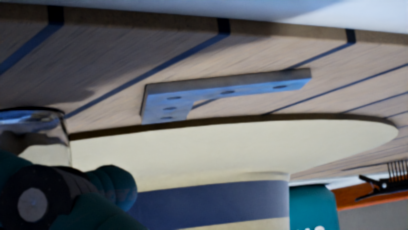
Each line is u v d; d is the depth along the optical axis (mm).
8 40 193
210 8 206
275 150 417
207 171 426
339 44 244
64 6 188
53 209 146
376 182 771
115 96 278
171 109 297
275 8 213
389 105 389
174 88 265
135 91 274
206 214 429
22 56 209
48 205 146
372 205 1191
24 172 150
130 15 198
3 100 260
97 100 281
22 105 273
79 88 258
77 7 190
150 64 238
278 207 470
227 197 436
